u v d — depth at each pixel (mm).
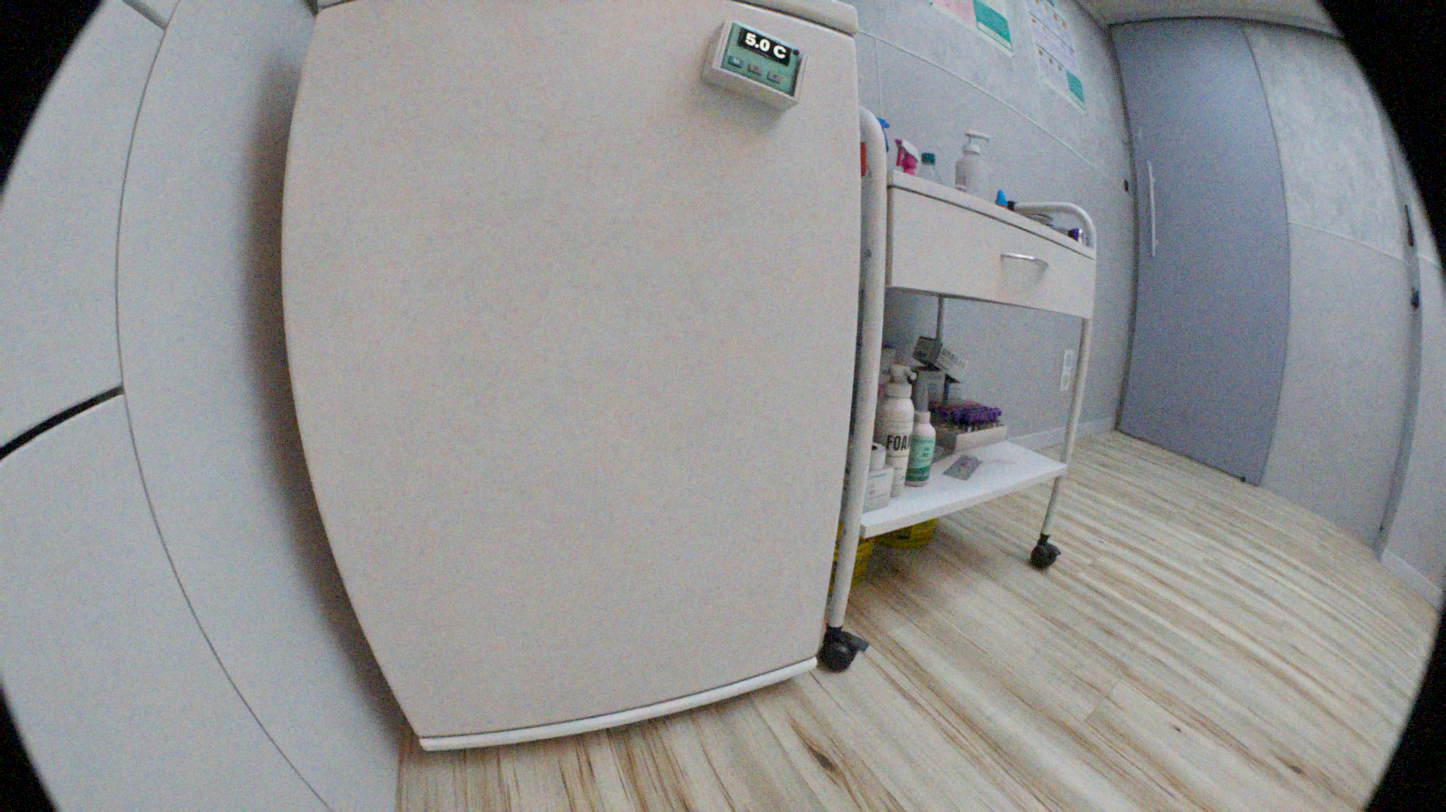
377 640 346
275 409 309
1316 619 344
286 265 237
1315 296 650
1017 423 1473
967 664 603
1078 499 1135
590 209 319
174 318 154
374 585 333
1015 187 1169
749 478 441
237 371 243
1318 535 615
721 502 438
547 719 442
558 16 253
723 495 436
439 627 367
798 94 319
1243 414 1138
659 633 459
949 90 980
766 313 398
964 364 990
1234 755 246
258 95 183
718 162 341
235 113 162
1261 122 588
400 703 372
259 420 279
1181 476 1259
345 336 275
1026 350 1385
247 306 252
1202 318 1291
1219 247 1104
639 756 481
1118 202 1464
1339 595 337
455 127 260
